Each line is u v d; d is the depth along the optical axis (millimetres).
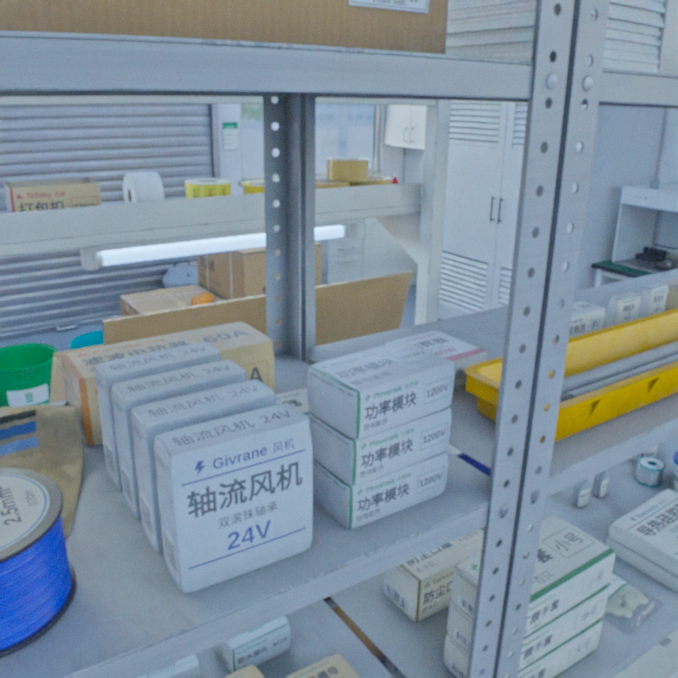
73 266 5389
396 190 1488
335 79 451
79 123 5116
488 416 870
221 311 1419
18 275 5170
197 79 399
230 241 1428
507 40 705
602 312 1180
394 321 1739
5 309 5178
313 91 445
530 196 587
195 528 538
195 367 679
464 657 967
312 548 616
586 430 846
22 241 1089
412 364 653
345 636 1073
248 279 4197
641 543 1218
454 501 692
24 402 3221
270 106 957
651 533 1241
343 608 1135
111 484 713
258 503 565
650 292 1263
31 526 500
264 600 555
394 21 545
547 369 675
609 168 4377
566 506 1431
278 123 972
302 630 1085
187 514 530
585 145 609
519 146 4743
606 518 1389
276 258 1036
